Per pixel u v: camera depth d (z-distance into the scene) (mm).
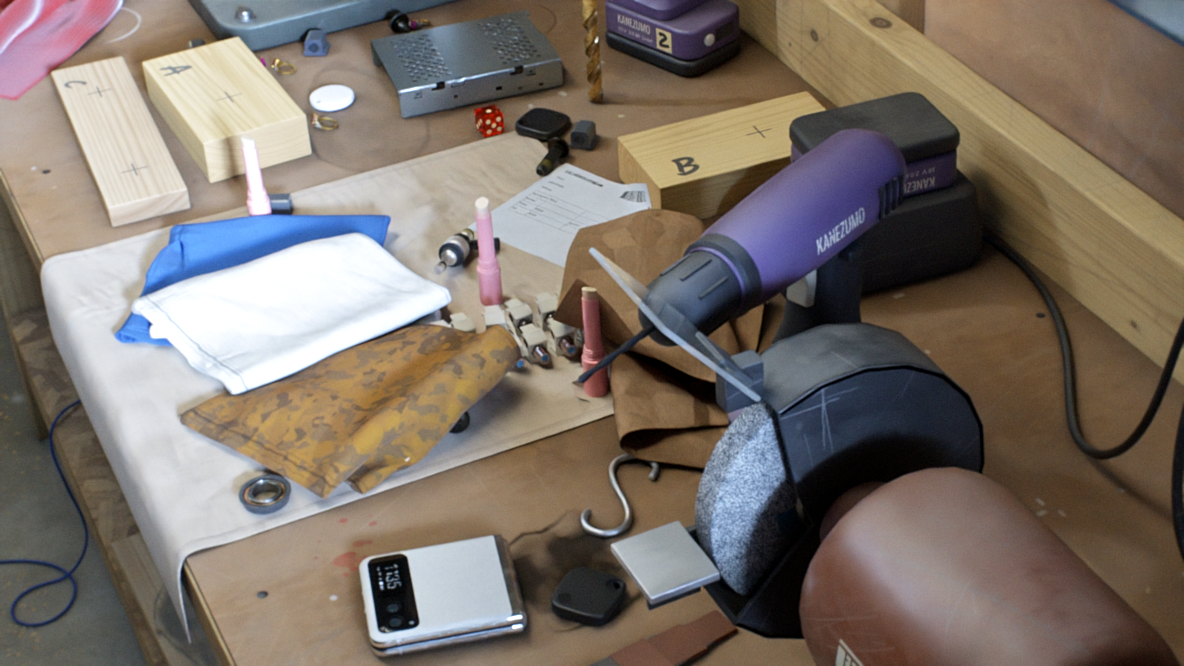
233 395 1426
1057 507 1305
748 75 1804
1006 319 1479
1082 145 1563
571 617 1236
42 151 1748
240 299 1496
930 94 1604
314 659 1220
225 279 1508
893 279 1509
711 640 1213
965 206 1504
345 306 1486
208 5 1907
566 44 1870
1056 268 1510
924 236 1501
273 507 1327
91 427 2556
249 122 1695
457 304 1524
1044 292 1495
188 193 1679
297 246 1531
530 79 1786
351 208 1645
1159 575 1248
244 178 1695
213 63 1787
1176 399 1392
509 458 1371
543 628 1234
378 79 1829
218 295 1499
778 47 1823
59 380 2643
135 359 1483
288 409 1386
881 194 1237
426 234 1608
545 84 1793
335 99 1785
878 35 1663
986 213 1578
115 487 2455
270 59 1871
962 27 1642
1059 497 1313
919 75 1611
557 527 1310
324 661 1219
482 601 1230
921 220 1495
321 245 1527
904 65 1628
